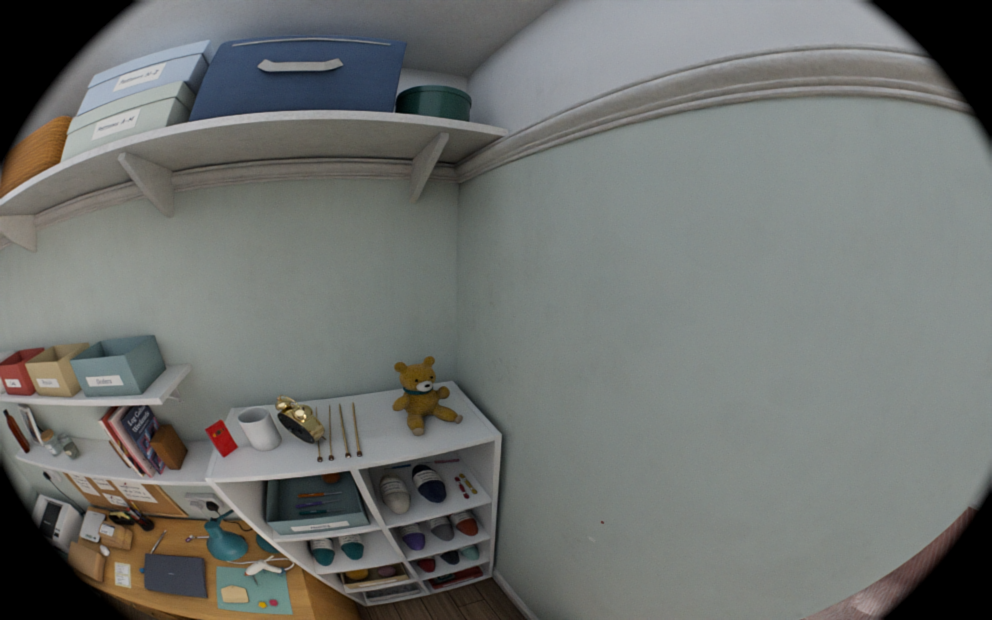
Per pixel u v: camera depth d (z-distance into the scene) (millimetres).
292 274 671
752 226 217
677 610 233
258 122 318
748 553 187
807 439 175
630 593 337
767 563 158
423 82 629
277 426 613
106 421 314
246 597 340
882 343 122
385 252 769
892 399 107
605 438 422
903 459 80
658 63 228
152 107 186
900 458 83
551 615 620
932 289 77
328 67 321
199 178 451
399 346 872
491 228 660
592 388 441
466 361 901
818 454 161
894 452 91
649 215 317
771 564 153
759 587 146
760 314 224
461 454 960
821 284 169
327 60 320
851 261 142
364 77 375
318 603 489
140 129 195
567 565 527
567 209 438
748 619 120
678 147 259
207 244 535
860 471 116
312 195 630
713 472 261
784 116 148
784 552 148
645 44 226
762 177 193
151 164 303
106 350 390
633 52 247
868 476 106
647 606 291
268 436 515
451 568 908
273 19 222
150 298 479
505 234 610
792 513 163
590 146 369
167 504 530
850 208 131
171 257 489
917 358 91
